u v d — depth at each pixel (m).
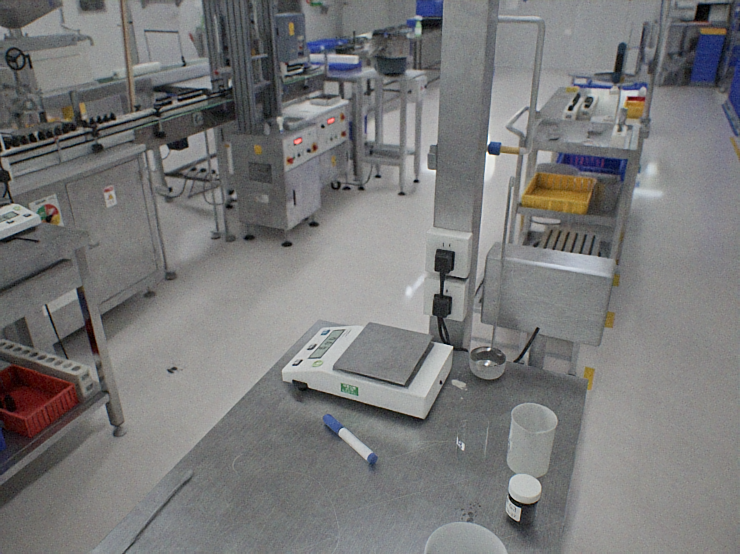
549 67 10.692
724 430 2.228
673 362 2.618
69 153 2.623
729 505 1.916
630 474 2.037
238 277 3.387
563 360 2.638
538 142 2.712
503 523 0.880
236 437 1.048
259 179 3.631
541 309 1.192
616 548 1.777
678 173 5.059
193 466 0.987
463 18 1.026
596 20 10.115
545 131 2.998
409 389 1.064
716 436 2.200
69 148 2.635
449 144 1.128
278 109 3.764
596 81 5.234
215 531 0.871
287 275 3.405
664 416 2.301
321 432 1.058
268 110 3.794
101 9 6.841
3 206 1.923
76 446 2.180
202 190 4.761
